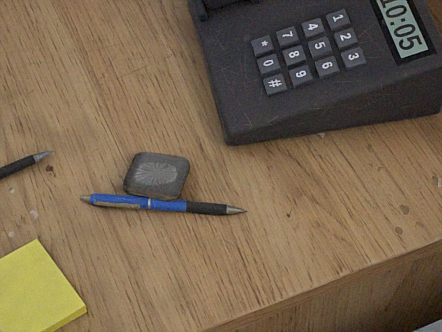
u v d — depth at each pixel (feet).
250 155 2.937
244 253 2.739
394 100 2.914
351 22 2.993
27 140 2.953
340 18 2.994
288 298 2.671
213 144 2.958
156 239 2.760
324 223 2.803
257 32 3.065
